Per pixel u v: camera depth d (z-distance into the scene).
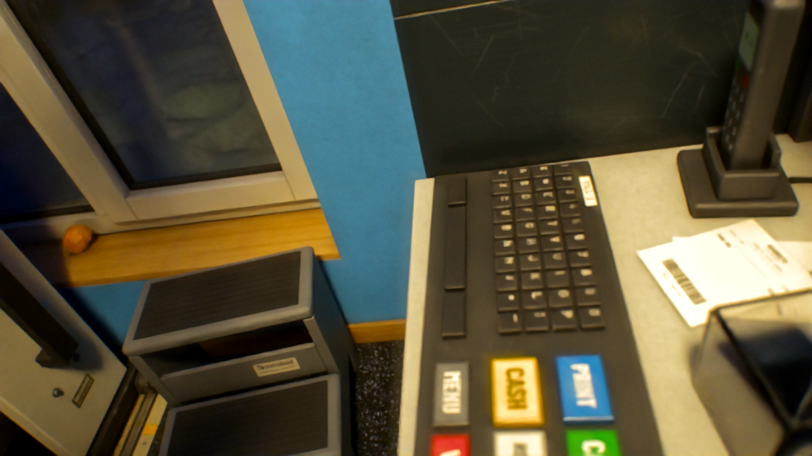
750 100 0.416
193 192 1.375
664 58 0.492
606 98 0.519
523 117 0.535
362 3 0.910
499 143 0.556
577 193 0.499
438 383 0.376
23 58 1.151
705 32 0.475
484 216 0.499
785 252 0.430
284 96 1.027
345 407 1.196
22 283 1.168
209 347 1.531
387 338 1.480
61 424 1.228
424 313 0.432
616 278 0.422
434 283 0.451
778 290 0.406
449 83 0.514
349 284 1.364
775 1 0.370
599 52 0.490
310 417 1.126
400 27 0.480
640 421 0.339
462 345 0.402
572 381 0.358
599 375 0.358
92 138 1.309
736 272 0.424
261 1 0.913
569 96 0.519
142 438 1.397
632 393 0.353
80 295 1.422
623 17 0.469
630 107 0.525
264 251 1.341
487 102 0.526
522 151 0.561
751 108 0.419
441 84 0.515
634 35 0.479
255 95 1.192
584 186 0.504
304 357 1.166
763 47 0.389
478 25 0.477
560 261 0.436
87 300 1.434
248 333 1.500
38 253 1.501
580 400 0.348
